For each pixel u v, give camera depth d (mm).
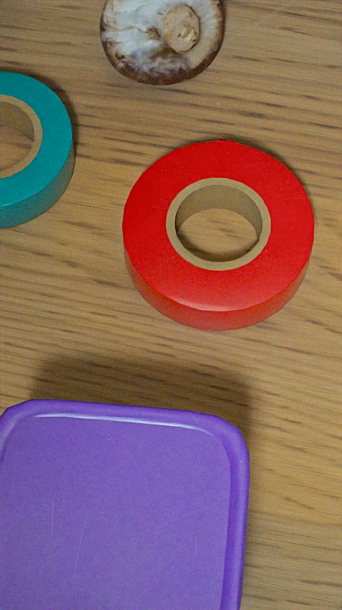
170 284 472
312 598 443
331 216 503
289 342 482
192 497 395
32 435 403
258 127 520
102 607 381
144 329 484
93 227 502
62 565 387
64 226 502
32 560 387
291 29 539
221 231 501
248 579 446
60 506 394
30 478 398
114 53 512
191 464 399
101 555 388
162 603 382
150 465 399
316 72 531
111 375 477
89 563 387
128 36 509
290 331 484
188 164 493
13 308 488
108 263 495
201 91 527
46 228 502
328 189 508
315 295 490
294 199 486
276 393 474
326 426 469
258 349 481
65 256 497
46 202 499
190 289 471
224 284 472
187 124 520
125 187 509
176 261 476
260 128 520
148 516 393
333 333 483
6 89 507
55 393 474
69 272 494
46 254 497
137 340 483
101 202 506
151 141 517
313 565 448
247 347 481
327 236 500
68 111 523
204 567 386
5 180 490
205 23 515
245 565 448
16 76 509
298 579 446
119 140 518
